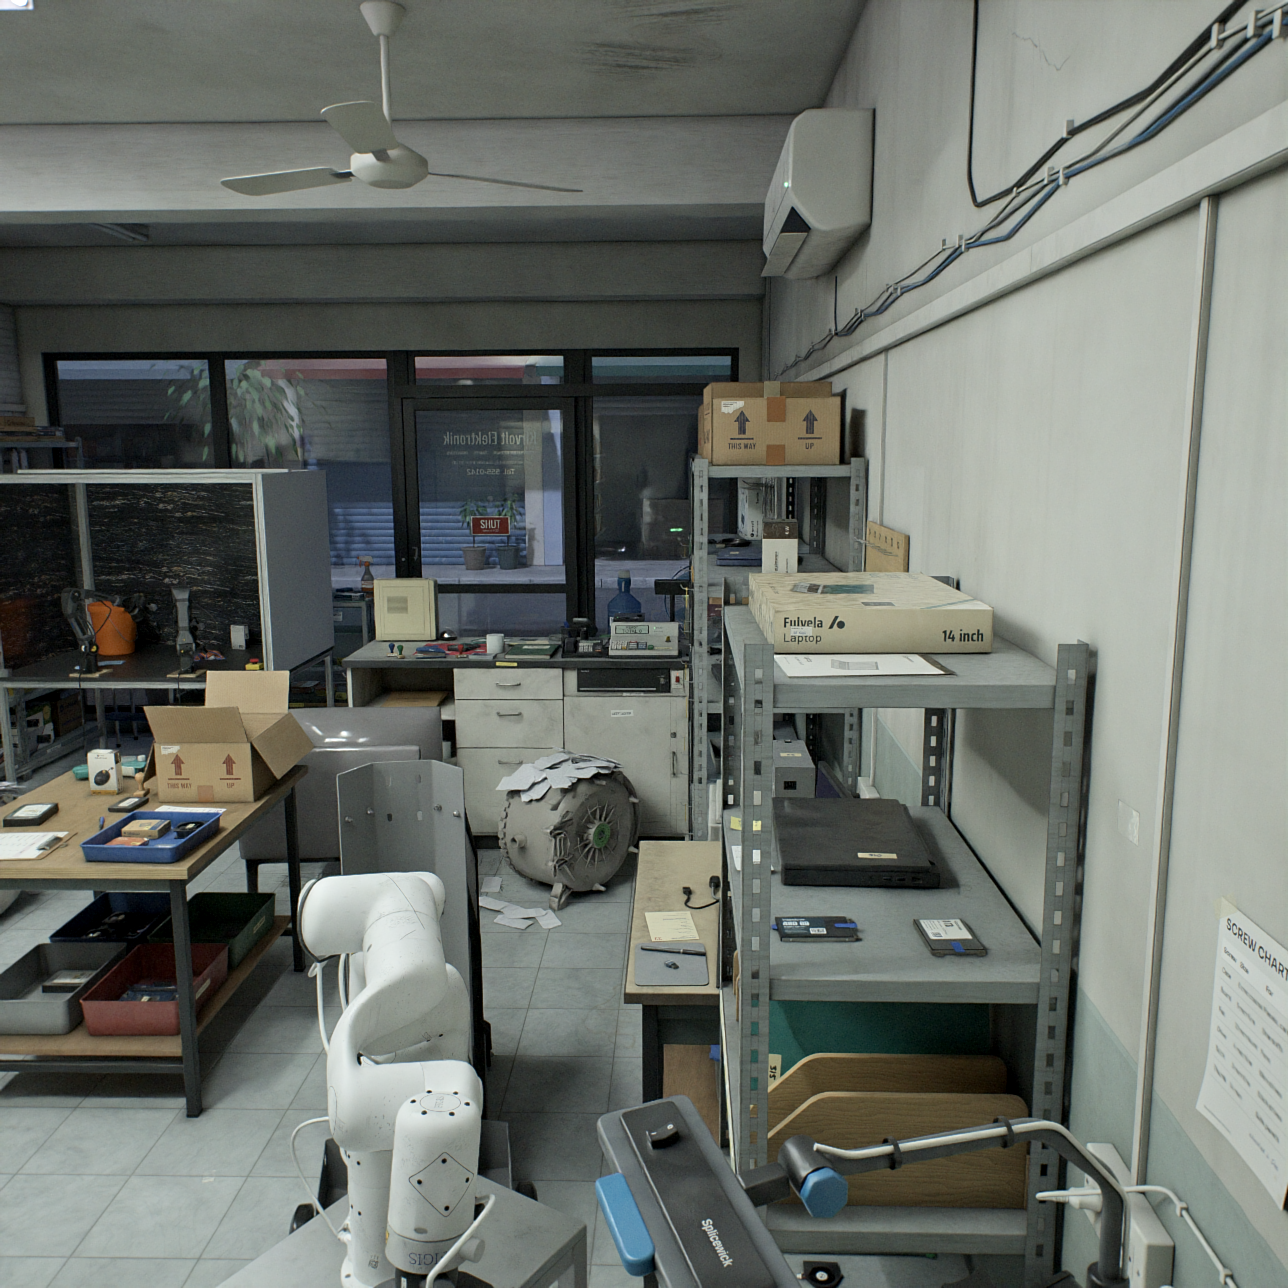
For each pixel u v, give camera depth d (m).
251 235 6.466
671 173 4.195
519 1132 3.135
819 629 1.583
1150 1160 1.226
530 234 6.467
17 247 6.817
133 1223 2.783
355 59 3.539
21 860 3.120
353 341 7.102
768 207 3.674
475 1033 2.808
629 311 7.016
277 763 3.660
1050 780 1.401
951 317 2.093
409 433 7.113
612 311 7.020
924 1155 0.731
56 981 3.537
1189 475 1.112
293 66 3.602
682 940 2.542
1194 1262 1.123
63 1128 3.172
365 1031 1.152
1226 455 1.053
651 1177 0.708
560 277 6.741
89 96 3.907
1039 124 1.603
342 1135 1.046
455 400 7.070
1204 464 1.097
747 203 4.209
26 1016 3.258
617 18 3.209
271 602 5.649
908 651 1.586
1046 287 1.570
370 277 6.777
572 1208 2.823
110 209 4.284
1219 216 1.069
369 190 4.241
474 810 5.236
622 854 4.829
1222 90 1.064
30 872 3.071
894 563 2.604
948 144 2.146
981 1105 1.533
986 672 1.459
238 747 3.587
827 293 3.906
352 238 6.569
